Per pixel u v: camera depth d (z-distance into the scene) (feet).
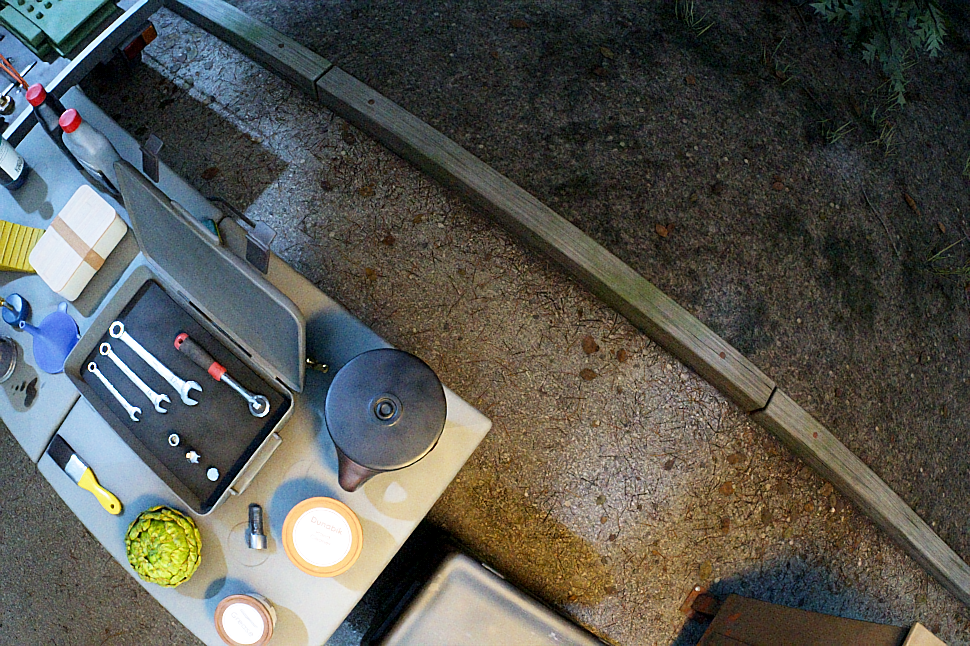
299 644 2.692
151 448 2.761
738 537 5.550
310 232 5.861
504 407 5.634
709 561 5.440
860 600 5.486
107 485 2.760
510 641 3.284
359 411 2.321
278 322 2.377
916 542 5.384
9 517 4.649
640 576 5.352
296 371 2.689
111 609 4.617
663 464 5.664
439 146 5.864
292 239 5.820
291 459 2.941
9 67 3.492
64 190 3.153
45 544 4.659
